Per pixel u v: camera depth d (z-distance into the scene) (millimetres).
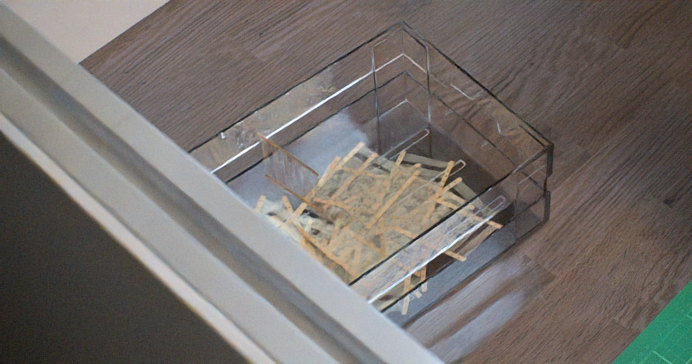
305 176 1290
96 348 647
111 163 543
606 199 1290
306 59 1436
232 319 480
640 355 1174
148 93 1420
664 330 1189
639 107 1363
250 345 473
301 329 487
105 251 528
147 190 533
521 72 1404
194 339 505
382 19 1468
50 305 671
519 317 1212
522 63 1412
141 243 506
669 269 1233
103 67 1450
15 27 586
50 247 596
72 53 1441
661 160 1316
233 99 1406
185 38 1470
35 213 581
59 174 529
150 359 576
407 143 1352
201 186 521
